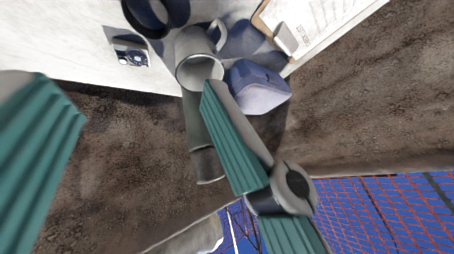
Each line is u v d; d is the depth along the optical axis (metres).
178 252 0.848
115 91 0.633
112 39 0.178
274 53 0.296
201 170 0.221
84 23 0.157
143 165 0.682
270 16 0.206
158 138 0.781
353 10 0.230
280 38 0.239
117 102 0.645
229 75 0.305
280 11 0.202
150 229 0.618
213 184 0.938
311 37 0.270
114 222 0.550
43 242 0.426
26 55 0.171
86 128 0.573
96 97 0.586
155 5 0.159
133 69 0.241
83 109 0.556
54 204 0.464
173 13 0.172
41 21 0.144
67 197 0.489
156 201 0.677
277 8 0.196
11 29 0.143
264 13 0.199
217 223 1.074
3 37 0.148
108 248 0.513
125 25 0.171
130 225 0.579
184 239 0.914
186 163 0.859
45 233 0.434
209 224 1.035
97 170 0.562
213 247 0.984
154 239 0.611
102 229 0.519
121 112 0.654
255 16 0.201
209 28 0.188
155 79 0.281
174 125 0.859
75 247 0.462
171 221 0.684
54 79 0.505
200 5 0.172
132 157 0.663
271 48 0.279
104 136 0.612
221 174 0.228
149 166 0.702
